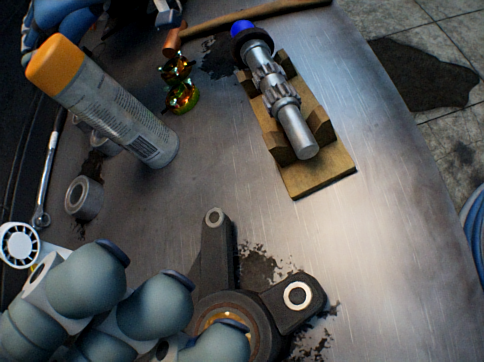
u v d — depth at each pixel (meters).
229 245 0.334
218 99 0.464
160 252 0.398
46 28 0.330
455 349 0.217
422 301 0.251
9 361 0.077
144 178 0.465
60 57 0.267
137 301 0.103
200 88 0.493
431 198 0.284
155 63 0.590
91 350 0.105
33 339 0.085
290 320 0.264
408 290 0.261
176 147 0.453
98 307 0.086
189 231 0.392
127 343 0.113
